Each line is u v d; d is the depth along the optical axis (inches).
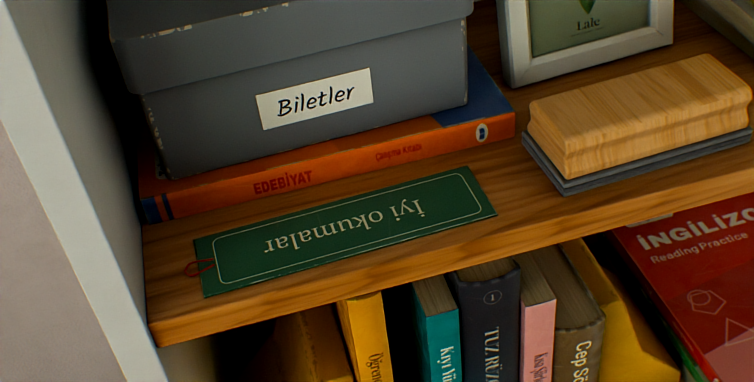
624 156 16.66
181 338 15.64
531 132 17.65
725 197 17.20
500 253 16.47
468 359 20.29
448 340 19.44
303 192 17.62
